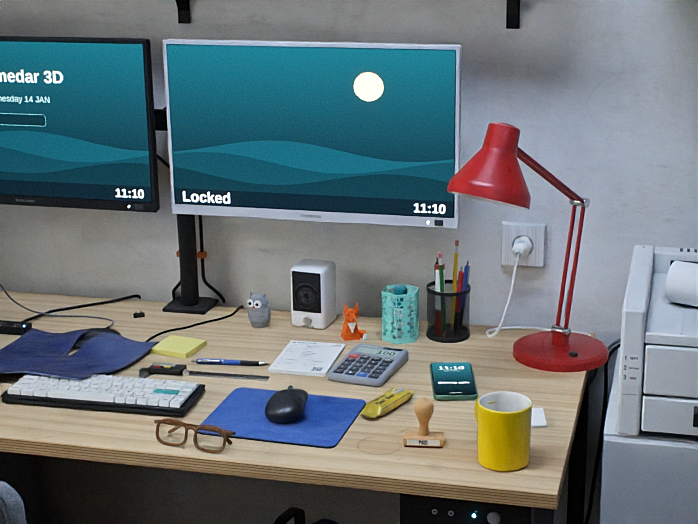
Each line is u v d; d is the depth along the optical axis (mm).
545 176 2217
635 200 2393
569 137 2390
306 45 2308
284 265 2606
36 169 2511
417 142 2306
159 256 2670
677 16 2282
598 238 2430
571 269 2460
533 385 2215
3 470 2615
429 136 2298
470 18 2374
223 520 2813
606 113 2361
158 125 2499
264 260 2614
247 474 1951
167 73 2389
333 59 2302
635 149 2366
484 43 2380
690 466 2033
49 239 2723
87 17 2561
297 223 2573
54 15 2577
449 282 2463
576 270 2315
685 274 2088
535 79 2376
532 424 2052
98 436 2041
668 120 2337
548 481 1871
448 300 2475
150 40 2541
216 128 2394
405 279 2550
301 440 2007
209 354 2378
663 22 2291
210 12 2494
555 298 2484
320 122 2341
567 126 2385
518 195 2044
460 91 2273
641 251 2282
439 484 1876
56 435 2047
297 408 2059
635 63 2323
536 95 2384
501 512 1952
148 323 2544
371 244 2547
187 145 2418
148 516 2858
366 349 2338
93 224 2687
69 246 2716
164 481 2822
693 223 2378
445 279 2529
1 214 2735
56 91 2454
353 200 2367
